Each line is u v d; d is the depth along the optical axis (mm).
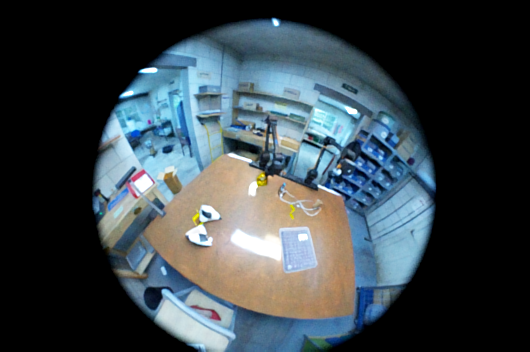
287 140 1594
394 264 751
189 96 874
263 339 459
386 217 1389
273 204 861
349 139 1573
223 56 773
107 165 307
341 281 465
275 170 751
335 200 1054
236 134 1762
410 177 914
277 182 1065
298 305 368
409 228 740
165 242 456
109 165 329
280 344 409
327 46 387
